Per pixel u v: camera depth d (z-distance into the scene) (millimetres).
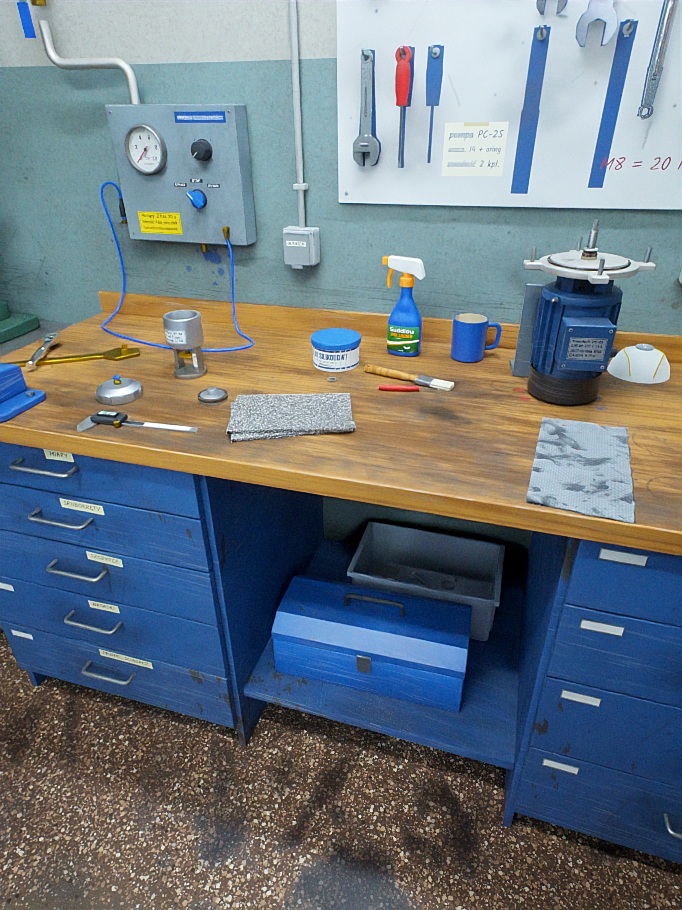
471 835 1319
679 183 1176
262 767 1458
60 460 1148
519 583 1730
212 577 1200
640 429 1065
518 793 1231
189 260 1592
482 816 1354
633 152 1173
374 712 1365
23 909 1216
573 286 1054
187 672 1381
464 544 1684
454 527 1766
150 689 1466
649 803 1125
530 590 1462
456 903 1210
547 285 1114
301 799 1390
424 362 1364
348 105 1282
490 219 1319
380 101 1260
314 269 1499
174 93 1392
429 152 1279
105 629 1340
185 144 1381
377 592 1466
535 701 1112
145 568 1236
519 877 1249
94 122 1484
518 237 1320
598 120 1165
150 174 1443
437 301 1445
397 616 1396
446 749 1303
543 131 1200
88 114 1479
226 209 1428
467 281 1400
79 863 1284
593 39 1108
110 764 1472
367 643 1349
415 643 1332
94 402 1194
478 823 1341
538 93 1172
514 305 1395
